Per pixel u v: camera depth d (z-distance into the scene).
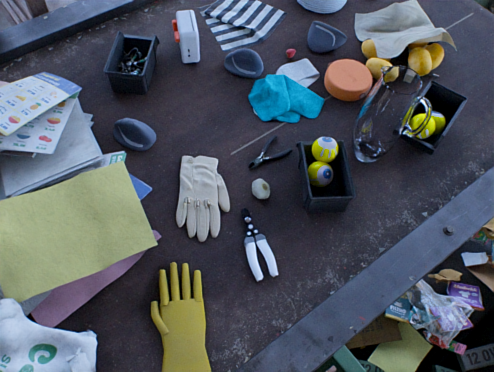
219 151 1.118
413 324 2.250
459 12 1.446
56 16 1.292
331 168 1.046
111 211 0.905
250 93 1.219
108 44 1.293
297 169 1.102
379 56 1.246
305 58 1.303
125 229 0.902
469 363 2.290
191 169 1.070
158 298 0.921
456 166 1.130
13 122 0.976
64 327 0.883
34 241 0.859
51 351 0.801
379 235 1.020
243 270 0.961
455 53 1.345
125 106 1.178
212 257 0.973
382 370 2.337
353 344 2.448
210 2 1.411
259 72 1.249
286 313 0.918
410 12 1.361
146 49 1.257
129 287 0.930
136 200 0.927
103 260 0.877
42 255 0.851
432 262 0.954
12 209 0.874
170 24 1.350
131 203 0.921
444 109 1.203
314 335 0.864
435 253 0.966
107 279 0.923
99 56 1.267
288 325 0.906
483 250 2.762
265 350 0.845
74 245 0.872
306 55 1.310
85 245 0.876
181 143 1.125
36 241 0.859
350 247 1.001
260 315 0.914
